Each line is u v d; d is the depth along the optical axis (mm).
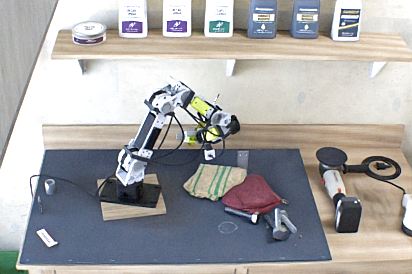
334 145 2787
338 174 2534
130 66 2557
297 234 2313
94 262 2163
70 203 2412
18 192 2849
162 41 2384
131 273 2229
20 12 185
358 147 2800
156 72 2578
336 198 2425
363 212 2443
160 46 2349
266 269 2254
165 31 2407
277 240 2284
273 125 2722
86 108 2644
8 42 171
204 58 2314
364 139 2780
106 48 2323
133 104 2648
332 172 2534
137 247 2231
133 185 2361
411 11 2494
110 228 2306
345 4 2364
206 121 2453
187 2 2348
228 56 2315
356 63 2605
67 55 2275
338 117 2737
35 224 2305
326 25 2509
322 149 2600
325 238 2299
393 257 2240
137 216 2359
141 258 2187
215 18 2382
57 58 2278
